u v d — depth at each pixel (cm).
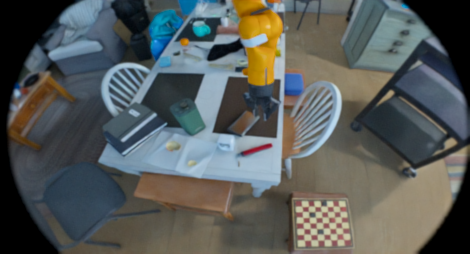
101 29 202.2
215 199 89.0
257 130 90.2
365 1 175.9
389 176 146.8
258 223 133.6
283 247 124.0
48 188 103.8
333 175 150.3
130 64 110.5
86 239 87.5
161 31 129.3
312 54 235.5
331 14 298.8
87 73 236.5
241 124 89.4
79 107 202.7
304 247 92.5
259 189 103.4
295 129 122.2
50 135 183.2
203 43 132.3
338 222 98.2
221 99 102.2
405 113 157.5
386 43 175.3
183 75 113.8
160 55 137.5
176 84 109.7
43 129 188.4
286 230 130.1
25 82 161.8
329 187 145.2
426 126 149.2
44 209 140.0
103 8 214.4
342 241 92.8
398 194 138.2
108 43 219.4
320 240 93.9
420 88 112.4
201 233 131.2
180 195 91.9
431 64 83.9
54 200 100.7
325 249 92.2
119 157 85.6
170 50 129.7
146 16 285.6
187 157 84.2
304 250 92.7
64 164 164.1
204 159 83.2
